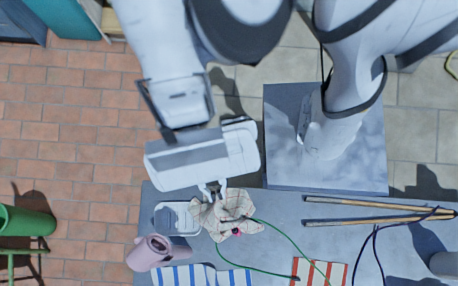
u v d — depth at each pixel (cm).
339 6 24.7
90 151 135.0
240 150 33.1
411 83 136.4
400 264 50.0
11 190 134.0
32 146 135.2
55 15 123.2
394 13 24.5
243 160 34.0
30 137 135.4
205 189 37.3
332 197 50.7
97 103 136.1
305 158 59.9
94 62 137.3
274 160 59.9
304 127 56.7
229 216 42.8
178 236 50.4
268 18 17.1
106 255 132.2
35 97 136.4
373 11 24.1
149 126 135.5
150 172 31.8
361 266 50.0
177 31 21.5
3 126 135.6
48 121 135.8
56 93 136.6
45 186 134.1
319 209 50.6
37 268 132.0
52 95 136.5
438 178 134.0
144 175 134.3
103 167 134.6
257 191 50.8
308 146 58.1
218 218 38.3
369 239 50.2
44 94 136.5
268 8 16.6
